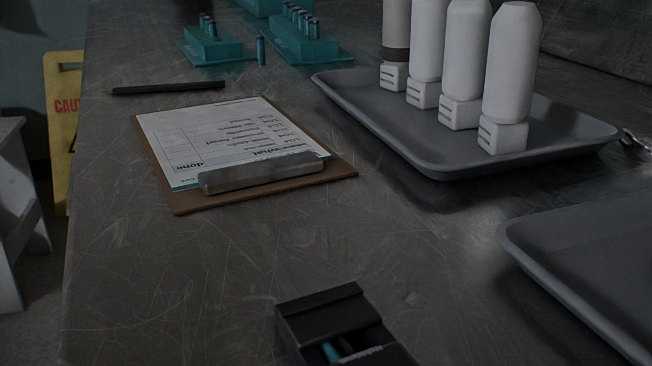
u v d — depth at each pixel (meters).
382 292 0.330
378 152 0.514
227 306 0.321
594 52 0.741
